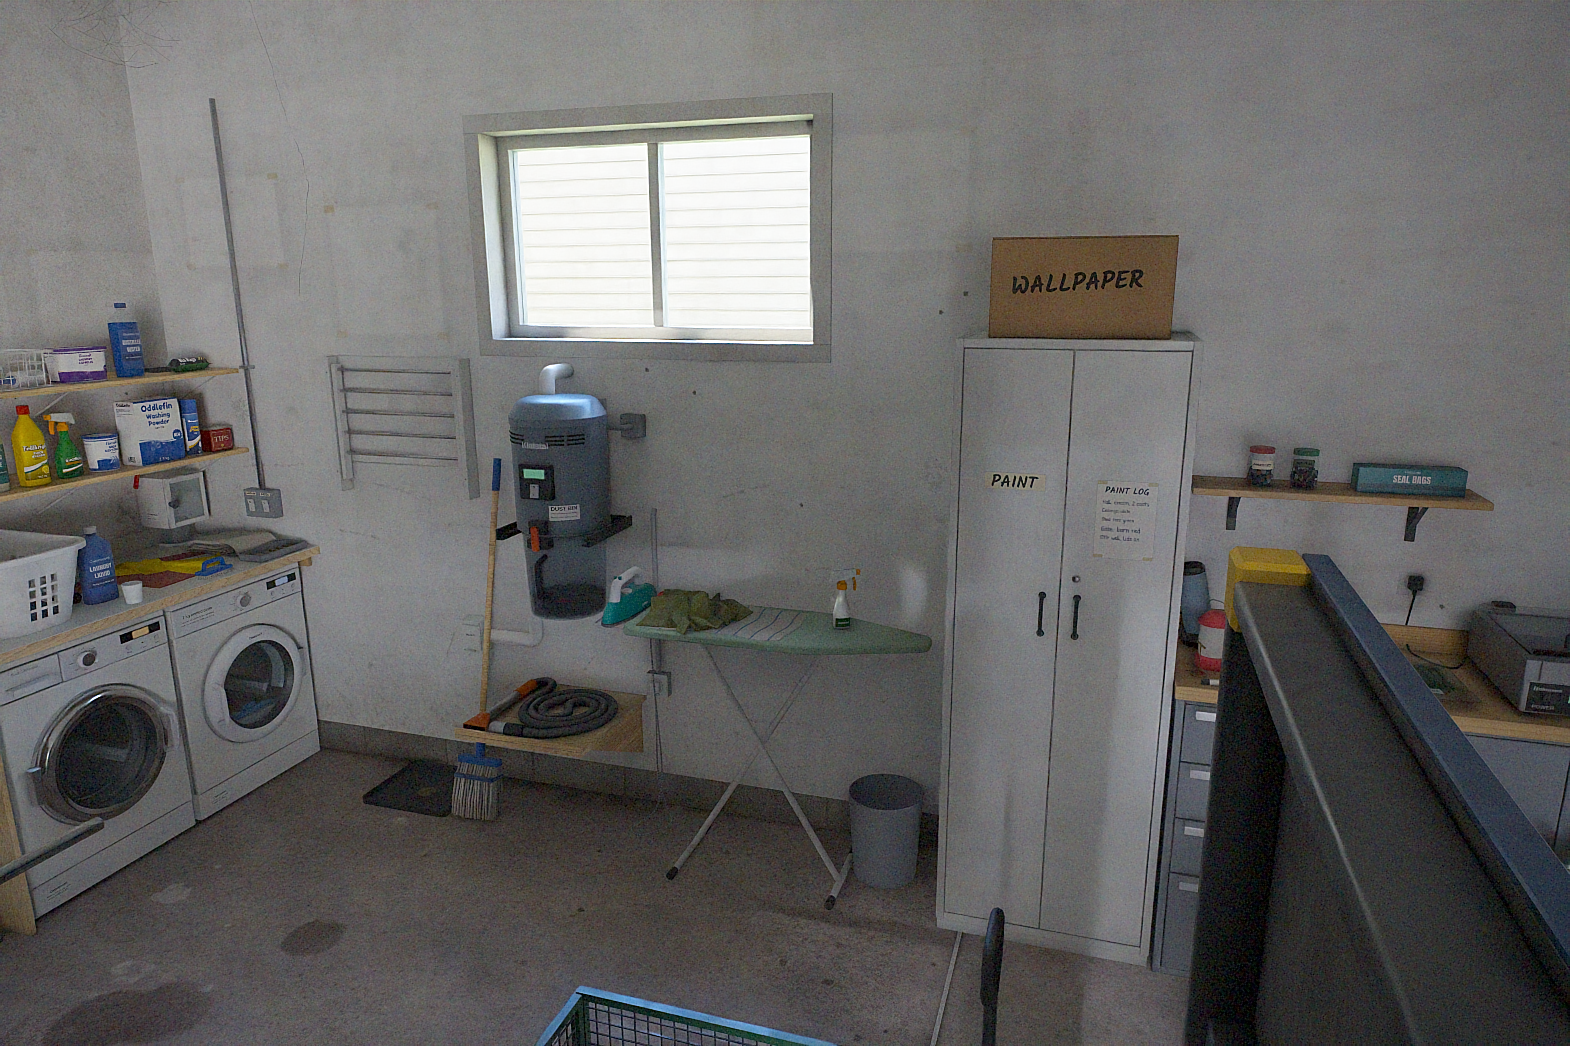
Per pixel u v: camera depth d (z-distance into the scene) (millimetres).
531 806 3847
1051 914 2982
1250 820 679
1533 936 291
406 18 3462
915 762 3505
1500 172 2619
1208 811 691
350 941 3067
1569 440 2704
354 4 3510
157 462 3746
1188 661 2843
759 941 3057
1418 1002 266
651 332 3553
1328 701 455
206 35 3722
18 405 3304
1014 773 2918
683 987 2861
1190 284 2901
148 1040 2671
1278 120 2744
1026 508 2736
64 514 3751
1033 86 2910
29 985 2883
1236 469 2975
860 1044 2645
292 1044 2655
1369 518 2895
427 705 4115
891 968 2935
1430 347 2754
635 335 3575
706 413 3450
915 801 3404
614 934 3093
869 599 3421
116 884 3363
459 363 3629
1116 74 2838
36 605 3073
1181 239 2882
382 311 3757
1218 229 2848
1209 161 2816
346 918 3178
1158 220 2889
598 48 3279
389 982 2887
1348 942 484
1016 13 2881
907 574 3359
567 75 3332
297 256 3817
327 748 4332
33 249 3580
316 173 3710
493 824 3721
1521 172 2605
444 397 3758
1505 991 270
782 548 3477
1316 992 539
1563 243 2611
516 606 3871
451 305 3661
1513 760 2507
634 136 3412
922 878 3373
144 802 3492
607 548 3690
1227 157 2801
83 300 3766
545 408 3271
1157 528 2643
